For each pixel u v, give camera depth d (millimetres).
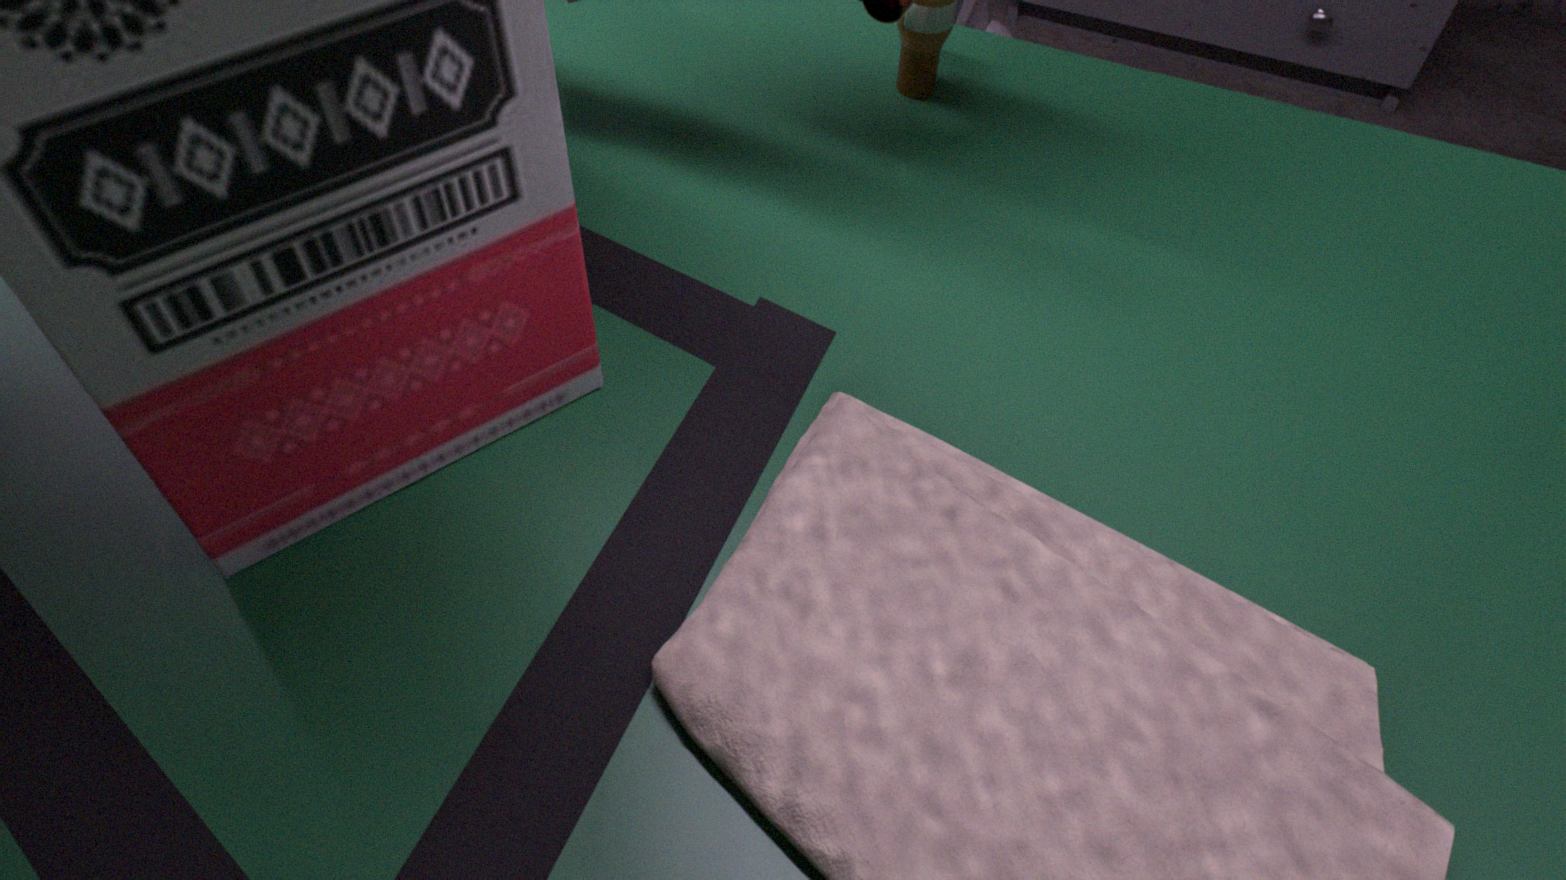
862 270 424
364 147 267
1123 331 383
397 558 338
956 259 423
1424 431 335
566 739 285
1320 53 1444
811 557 302
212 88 236
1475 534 305
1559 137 1368
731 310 414
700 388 383
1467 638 281
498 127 288
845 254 433
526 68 281
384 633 317
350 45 248
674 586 319
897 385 374
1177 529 316
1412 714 267
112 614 333
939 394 368
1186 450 338
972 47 555
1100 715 259
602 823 267
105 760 295
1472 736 262
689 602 314
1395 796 239
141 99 229
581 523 341
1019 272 413
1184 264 407
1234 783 244
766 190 474
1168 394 357
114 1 214
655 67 574
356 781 283
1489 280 383
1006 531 306
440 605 323
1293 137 464
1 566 352
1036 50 546
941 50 556
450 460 364
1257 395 353
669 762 278
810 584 296
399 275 299
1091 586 289
